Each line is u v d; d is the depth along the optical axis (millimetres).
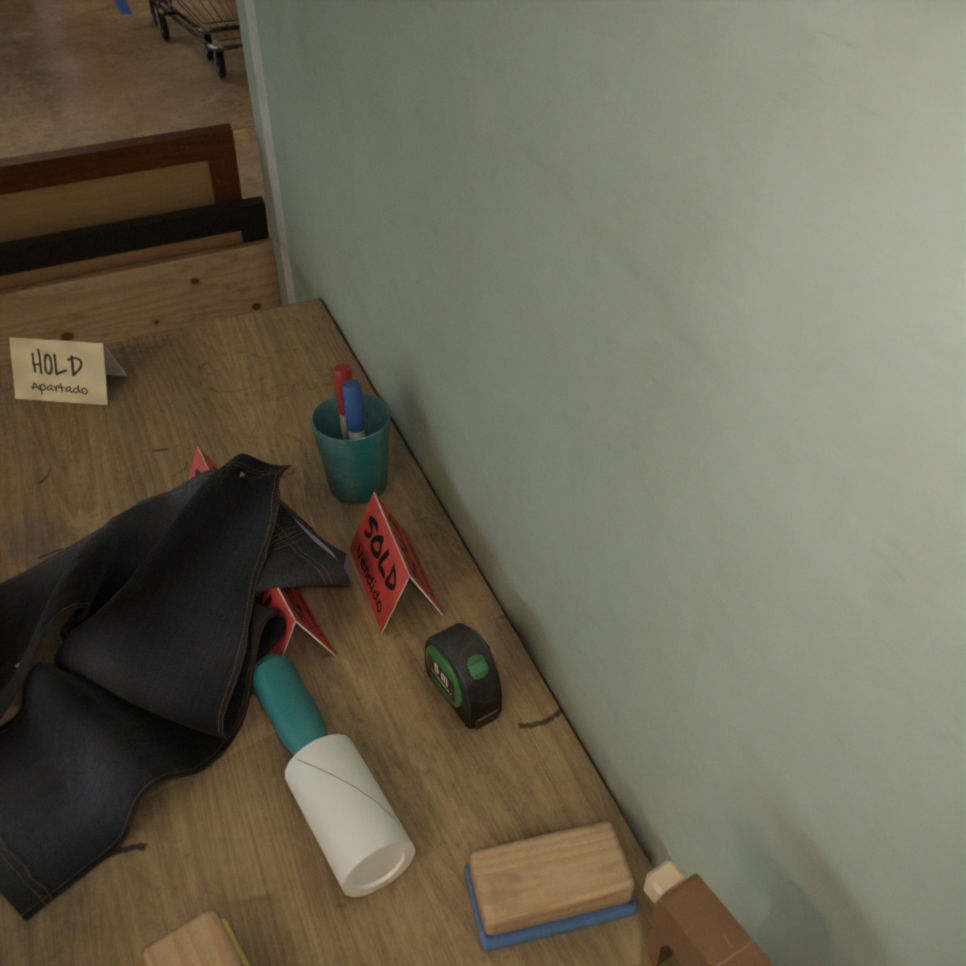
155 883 669
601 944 641
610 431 564
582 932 646
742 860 552
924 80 293
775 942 541
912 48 294
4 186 1308
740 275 407
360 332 1100
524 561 774
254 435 1039
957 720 355
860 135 323
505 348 686
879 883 430
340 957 633
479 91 608
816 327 371
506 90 571
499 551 829
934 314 314
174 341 1173
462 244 711
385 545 846
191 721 744
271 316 1217
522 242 609
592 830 659
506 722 771
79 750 714
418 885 670
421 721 771
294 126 1134
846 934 468
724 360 435
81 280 1419
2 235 1362
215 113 4060
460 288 741
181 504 919
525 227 598
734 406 437
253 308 1566
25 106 4112
